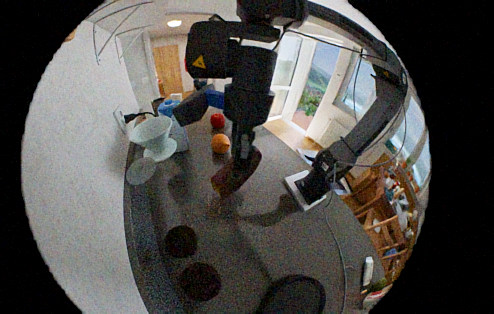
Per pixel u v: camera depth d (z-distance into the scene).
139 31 0.223
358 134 0.148
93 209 0.101
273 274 0.189
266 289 0.167
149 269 0.138
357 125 0.150
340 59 0.883
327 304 0.098
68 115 0.068
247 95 0.117
